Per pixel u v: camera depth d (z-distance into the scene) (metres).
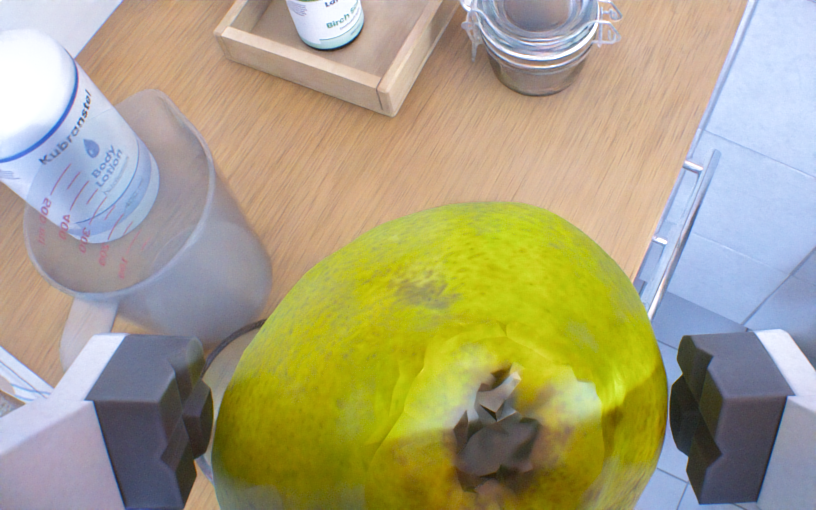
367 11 0.485
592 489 0.080
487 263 0.090
